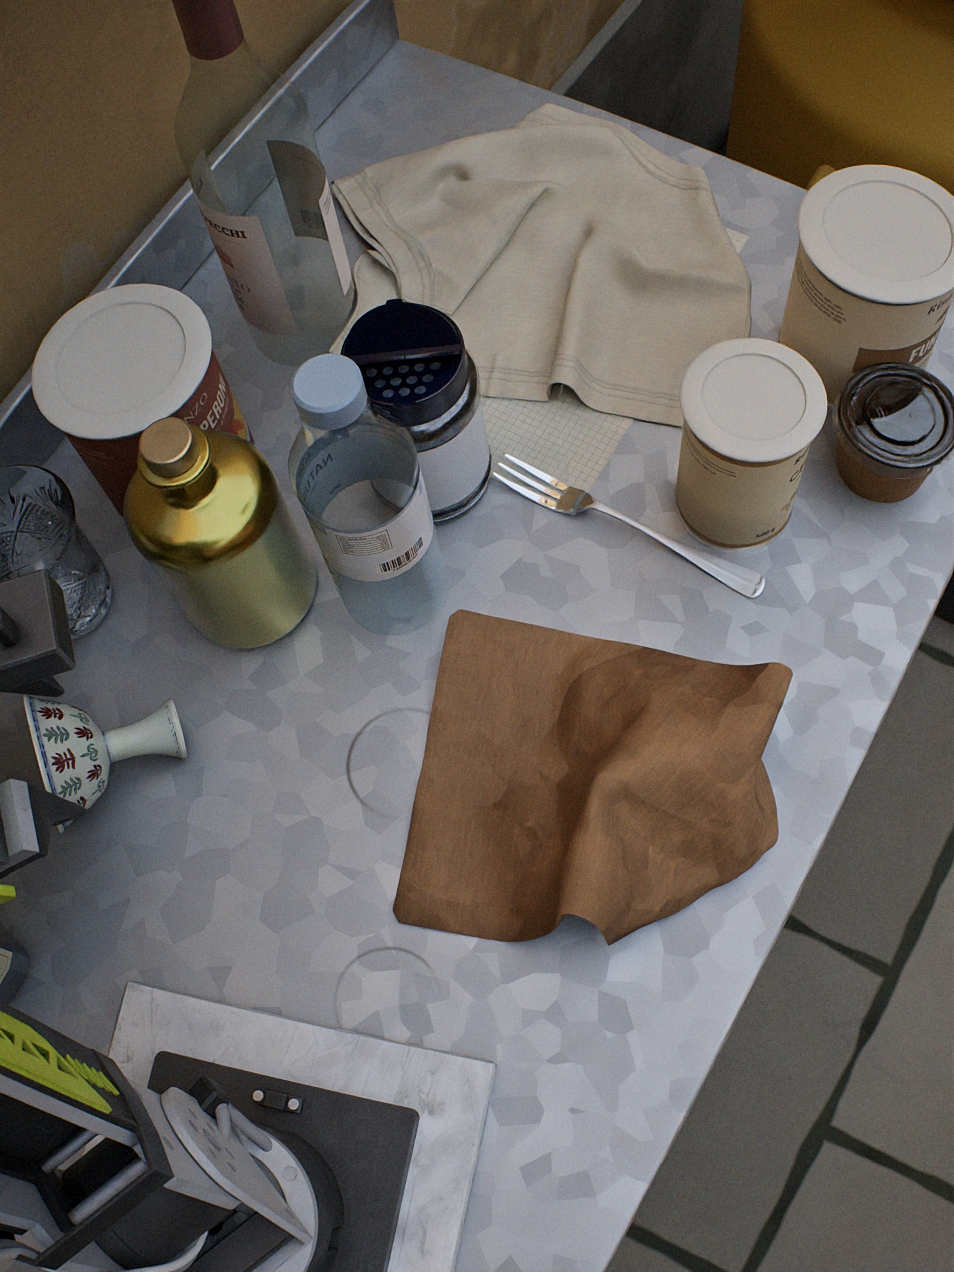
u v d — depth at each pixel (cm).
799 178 116.9
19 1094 36.5
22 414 72.6
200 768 70.4
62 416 64.2
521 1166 63.5
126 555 74.9
